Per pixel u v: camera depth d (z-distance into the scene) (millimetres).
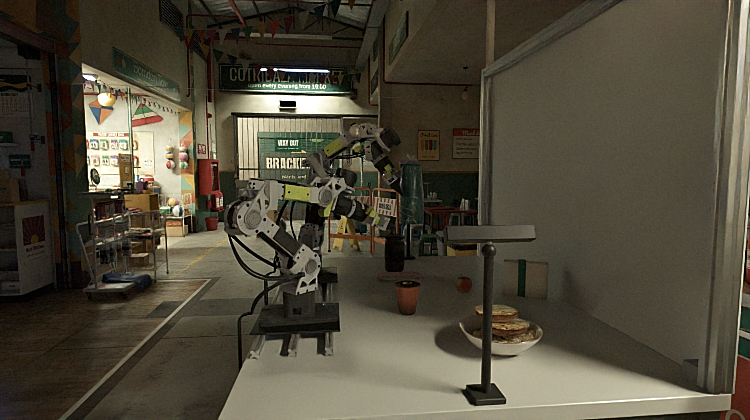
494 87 2037
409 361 974
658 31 1015
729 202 798
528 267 1458
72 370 2568
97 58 4645
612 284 1189
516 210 1805
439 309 1336
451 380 886
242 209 1011
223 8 8681
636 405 814
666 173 994
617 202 1165
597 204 1253
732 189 797
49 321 3394
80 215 4295
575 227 1367
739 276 814
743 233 807
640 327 1082
